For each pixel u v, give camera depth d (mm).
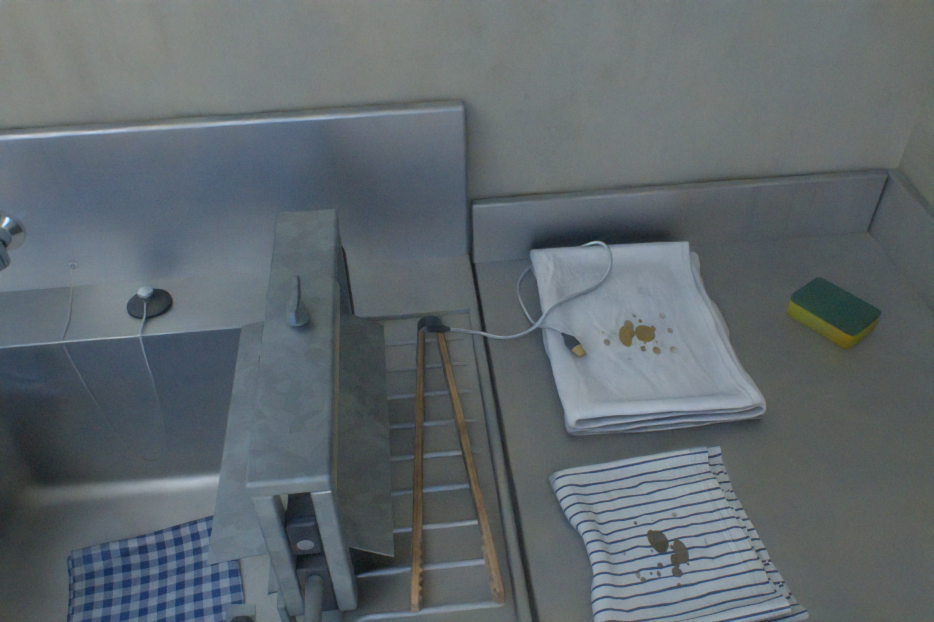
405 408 969
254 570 1135
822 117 1120
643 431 945
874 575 810
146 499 1224
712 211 1171
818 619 777
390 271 1147
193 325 1071
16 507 1199
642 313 1048
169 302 1098
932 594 794
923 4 1027
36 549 1164
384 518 785
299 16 954
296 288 759
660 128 1105
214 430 1189
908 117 1135
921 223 1100
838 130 1137
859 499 876
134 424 1164
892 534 844
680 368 978
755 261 1179
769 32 1030
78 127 993
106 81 981
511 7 974
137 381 1110
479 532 842
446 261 1162
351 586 743
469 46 1000
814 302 1063
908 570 813
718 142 1129
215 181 1050
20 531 1181
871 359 1030
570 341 990
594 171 1139
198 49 967
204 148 1017
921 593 795
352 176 1066
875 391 990
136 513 1207
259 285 1129
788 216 1192
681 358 988
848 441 934
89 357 1073
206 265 1135
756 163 1159
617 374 973
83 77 975
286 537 687
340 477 792
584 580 811
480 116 1064
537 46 1009
